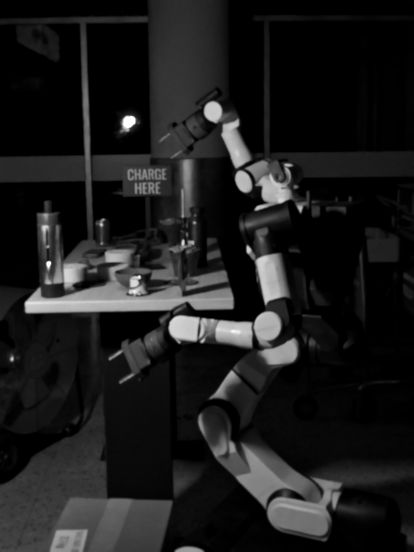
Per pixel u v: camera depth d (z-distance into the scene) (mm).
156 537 1467
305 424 3861
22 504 3061
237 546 2417
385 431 3756
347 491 2369
